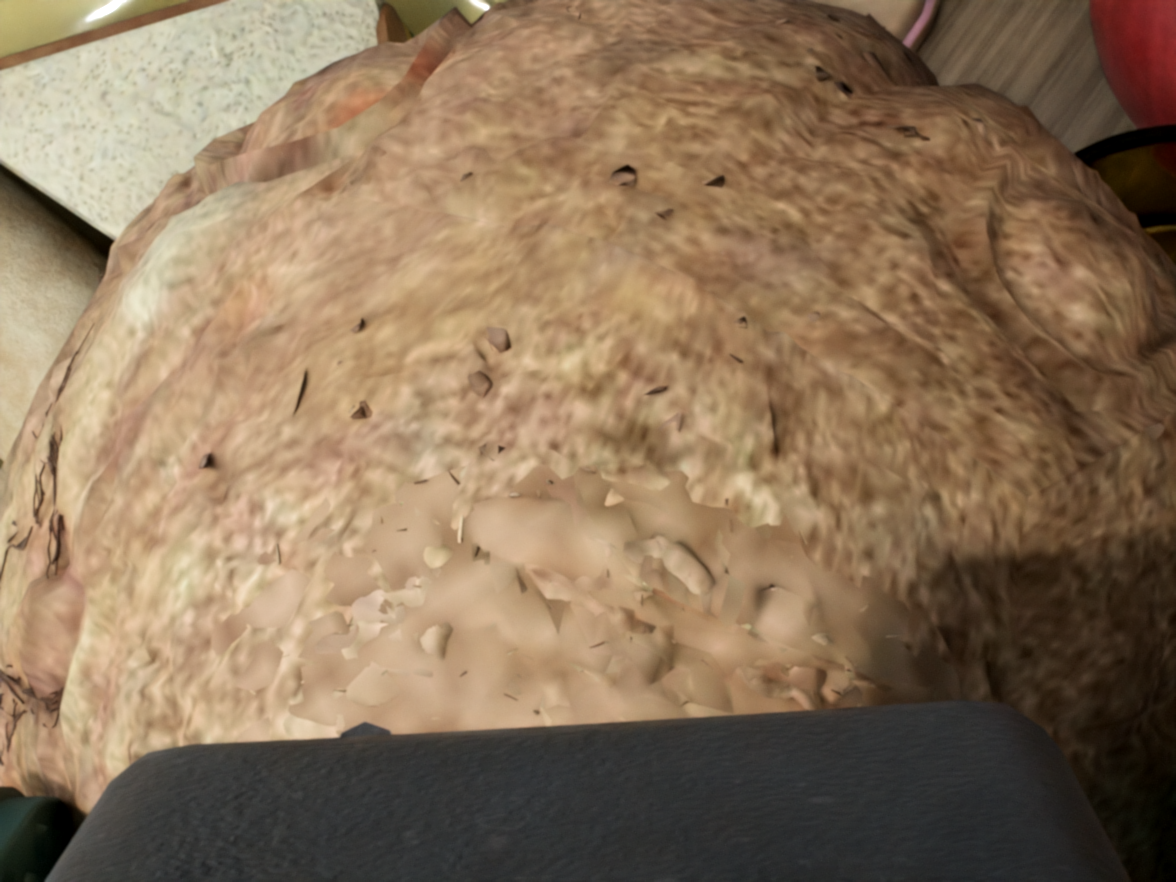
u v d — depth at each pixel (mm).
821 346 150
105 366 166
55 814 161
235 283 161
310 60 431
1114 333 160
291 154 168
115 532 158
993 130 167
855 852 57
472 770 66
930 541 148
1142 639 154
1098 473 154
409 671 142
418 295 153
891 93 168
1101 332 160
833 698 142
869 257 154
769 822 60
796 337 150
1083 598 152
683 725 69
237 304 160
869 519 146
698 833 60
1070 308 159
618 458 145
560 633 139
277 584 147
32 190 468
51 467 169
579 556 141
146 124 437
